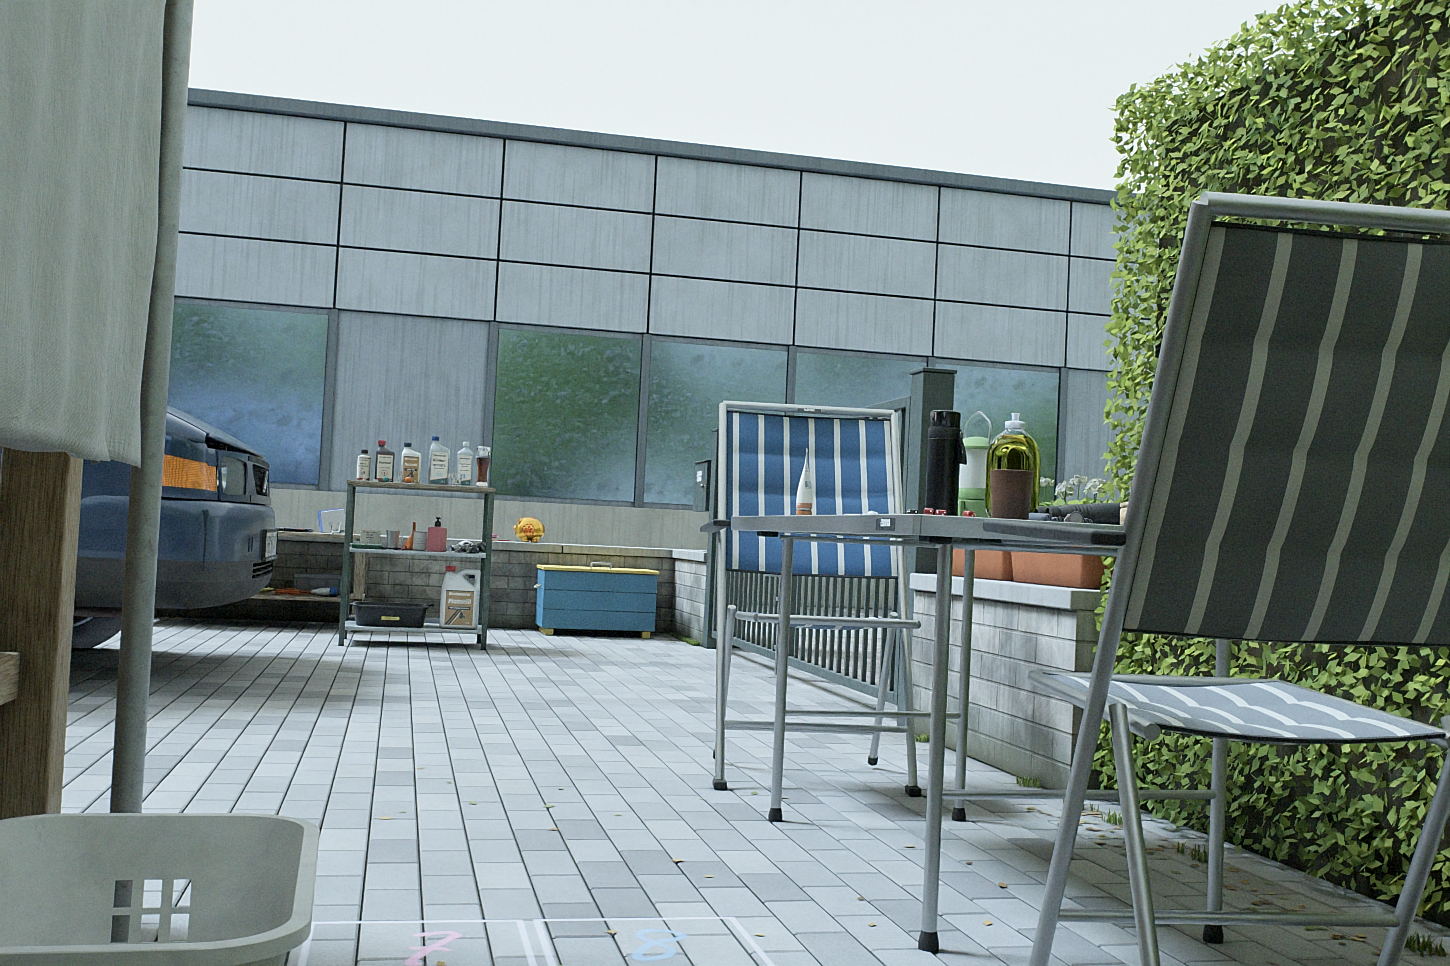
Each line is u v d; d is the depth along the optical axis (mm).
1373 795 2666
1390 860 2686
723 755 3631
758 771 3904
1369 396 1593
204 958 1207
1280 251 1534
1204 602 1694
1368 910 2634
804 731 3986
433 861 2677
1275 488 1633
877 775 3929
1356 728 1797
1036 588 3917
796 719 5082
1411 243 1541
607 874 2640
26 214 1193
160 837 1717
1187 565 1675
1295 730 1795
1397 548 1678
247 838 1741
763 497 3995
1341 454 1626
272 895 1713
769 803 3435
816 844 2994
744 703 5498
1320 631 1719
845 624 3440
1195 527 1656
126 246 1633
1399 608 1714
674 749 4229
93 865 1692
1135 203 3681
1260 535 1660
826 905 2494
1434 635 1741
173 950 1199
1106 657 1719
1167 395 1592
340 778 3486
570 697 5412
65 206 1290
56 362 1289
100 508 4788
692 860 2789
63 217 1286
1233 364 1580
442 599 7281
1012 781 3938
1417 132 2658
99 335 1451
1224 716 1916
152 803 3074
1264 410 1595
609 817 3174
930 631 4729
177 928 2160
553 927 2270
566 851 2815
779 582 6622
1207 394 1592
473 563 8904
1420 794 2567
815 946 2238
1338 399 1591
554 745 4192
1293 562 1675
